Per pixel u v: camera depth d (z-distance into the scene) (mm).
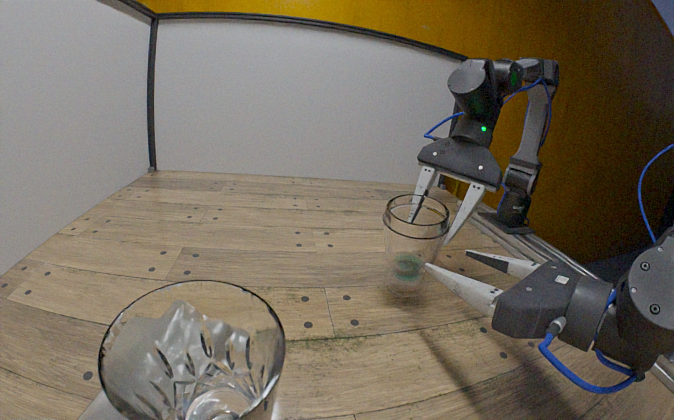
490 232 631
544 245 519
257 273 402
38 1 222
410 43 818
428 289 410
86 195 473
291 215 629
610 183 1570
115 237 412
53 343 181
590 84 1188
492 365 259
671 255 81
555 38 1042
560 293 162
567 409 180
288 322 314
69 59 349
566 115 1233
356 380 243
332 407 210
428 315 350
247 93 808
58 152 368
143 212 527
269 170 917
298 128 883
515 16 973
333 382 238
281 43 769
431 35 965
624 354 104
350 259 477
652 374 180
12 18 184
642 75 1253
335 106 878
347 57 822
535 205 1428
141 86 676
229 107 813
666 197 2103
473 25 970
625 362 104
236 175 879
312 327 312
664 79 1332
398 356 278
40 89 291
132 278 326
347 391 229
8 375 118
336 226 602
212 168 875
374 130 933
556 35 1036
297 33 765
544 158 1309
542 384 221
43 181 331
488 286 204
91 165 486
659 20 1085
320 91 850
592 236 1761
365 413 206
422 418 200
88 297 264
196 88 768
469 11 943
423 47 831
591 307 134
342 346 288
